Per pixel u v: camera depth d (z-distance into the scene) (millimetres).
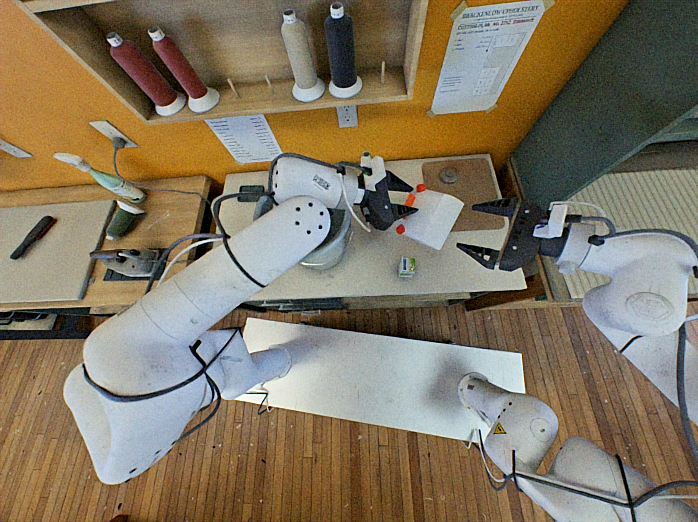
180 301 271
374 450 1365
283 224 283
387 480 1314
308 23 547
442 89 716
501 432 496
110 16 523
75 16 495
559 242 367
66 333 1598
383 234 894
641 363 353
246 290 294
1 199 1121
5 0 500
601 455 407
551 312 1532
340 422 1426
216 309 294
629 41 533
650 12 491
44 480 1450
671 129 498
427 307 1608
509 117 819
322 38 575
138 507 1366
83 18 509
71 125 800
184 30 552
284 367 819
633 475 377
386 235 892
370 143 916
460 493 1269
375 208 408
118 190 951
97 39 535
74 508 1389
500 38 593
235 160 981
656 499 348
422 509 1260
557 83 708
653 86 494
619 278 318
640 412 1320
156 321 261
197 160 977
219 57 608
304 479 1346
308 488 1331
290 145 914
